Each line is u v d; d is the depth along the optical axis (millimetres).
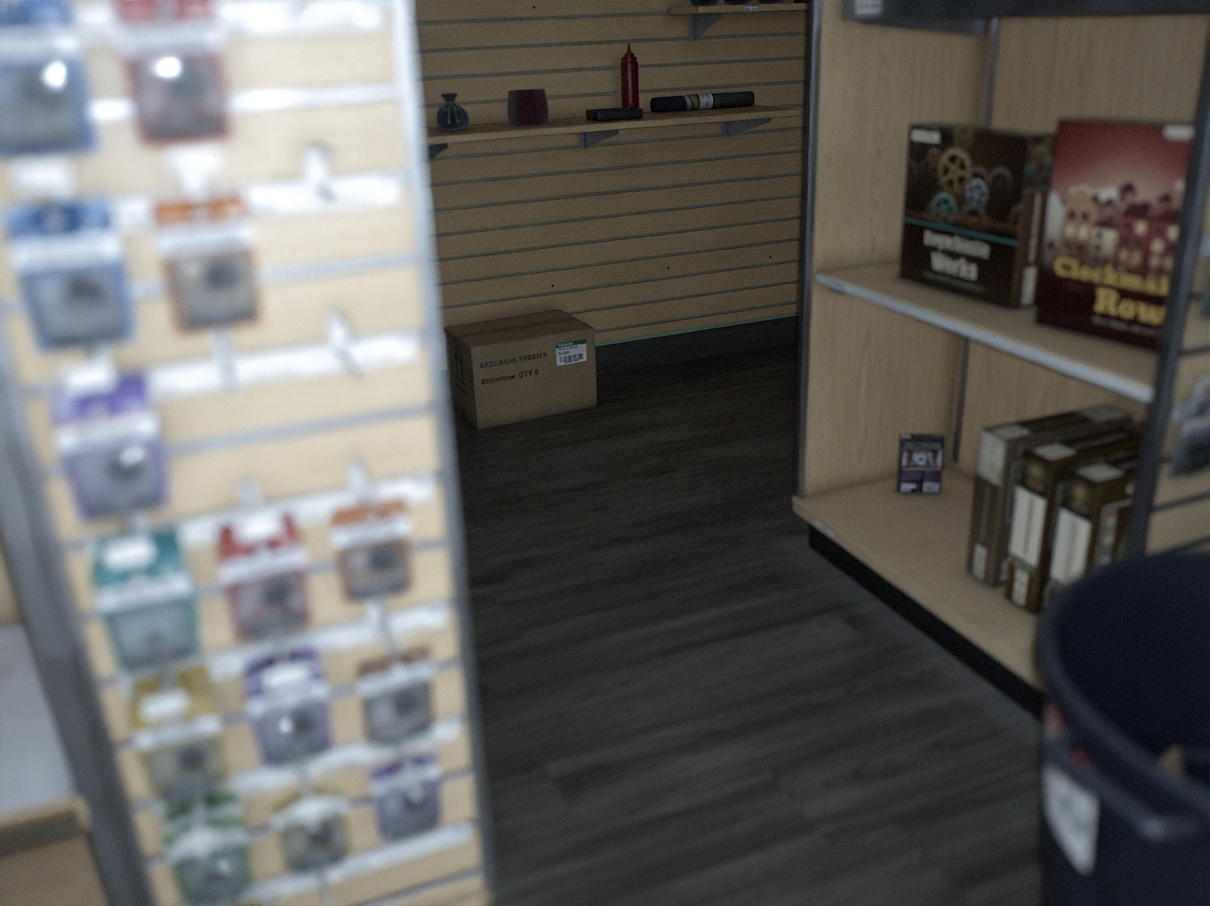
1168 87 1745
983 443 1881
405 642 1136
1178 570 1129
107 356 919
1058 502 1767
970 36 2099
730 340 3758
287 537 963
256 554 958
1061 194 1634
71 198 867
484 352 3067
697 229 3554
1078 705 888
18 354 894
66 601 979
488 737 1782
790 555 2343
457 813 1243
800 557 2333
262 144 912
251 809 1134
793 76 3482
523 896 1451
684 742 1750
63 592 975
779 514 2538
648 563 2334
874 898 1423
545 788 1657
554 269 3406
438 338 1031
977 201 1832
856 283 2033
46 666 989
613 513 2579
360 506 1004
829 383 2258
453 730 1196
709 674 1930
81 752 1031
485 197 3224
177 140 840
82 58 824
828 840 1528
